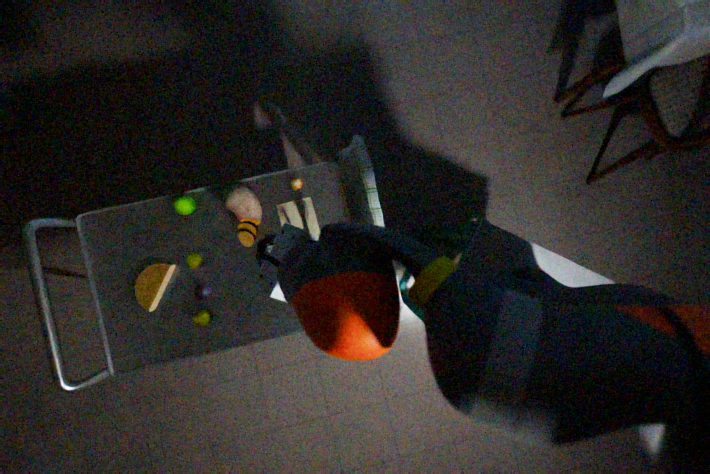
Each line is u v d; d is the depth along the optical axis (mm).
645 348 238
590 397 242
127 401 1689
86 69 1711
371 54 1794
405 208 1787
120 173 1710
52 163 1692
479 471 1781
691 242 1872
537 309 289
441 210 1797
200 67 1743
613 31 1872
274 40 1766
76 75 1707
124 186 1710
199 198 892
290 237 537
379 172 1783
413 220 1788
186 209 845
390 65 1798
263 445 1722
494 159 1819
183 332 883
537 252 959
